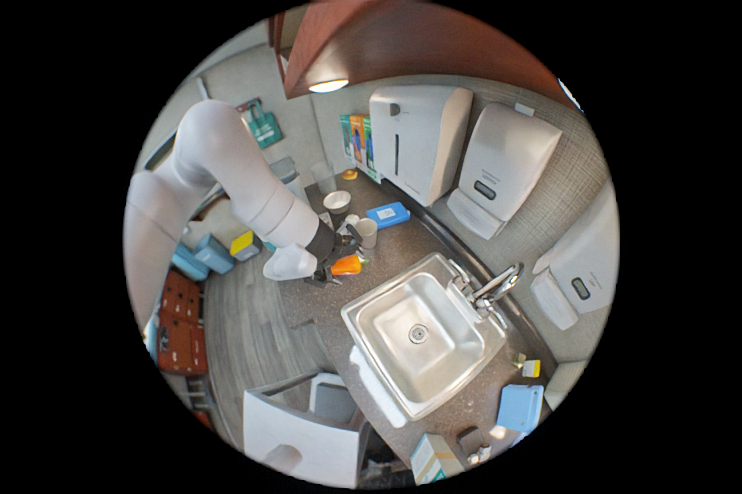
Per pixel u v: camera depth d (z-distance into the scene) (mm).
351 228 267
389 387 267
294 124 1142
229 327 1098
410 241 535
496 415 149
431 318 494
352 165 1011
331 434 216
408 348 441
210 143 57
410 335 468
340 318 394
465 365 288
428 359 407
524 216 224
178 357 434
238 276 1505
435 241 526
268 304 1290
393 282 442
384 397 255
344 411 576
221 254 1397
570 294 101
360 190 748
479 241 382
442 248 506
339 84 282
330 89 296
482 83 144
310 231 185
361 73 229
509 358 249
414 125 262
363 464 334
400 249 519
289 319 393
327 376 807
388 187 691
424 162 303
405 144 322
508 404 143
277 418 228
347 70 183
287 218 155
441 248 506
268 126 977
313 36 57
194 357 636
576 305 88
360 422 284
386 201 678
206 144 55
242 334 1071
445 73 179
